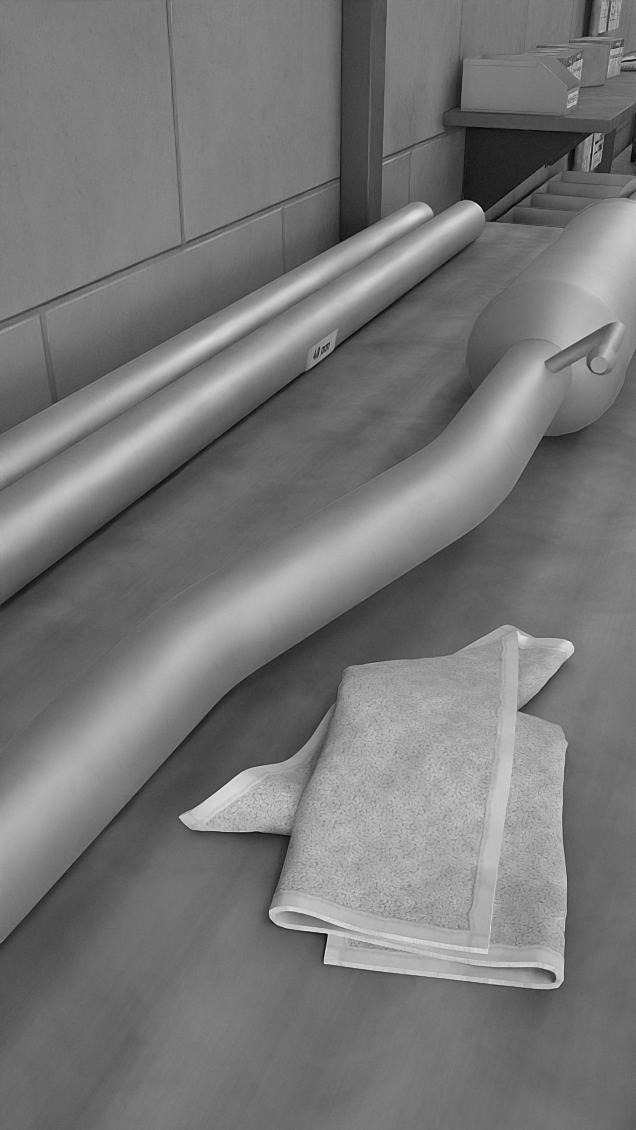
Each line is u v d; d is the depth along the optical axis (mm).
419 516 486
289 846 371
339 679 479
